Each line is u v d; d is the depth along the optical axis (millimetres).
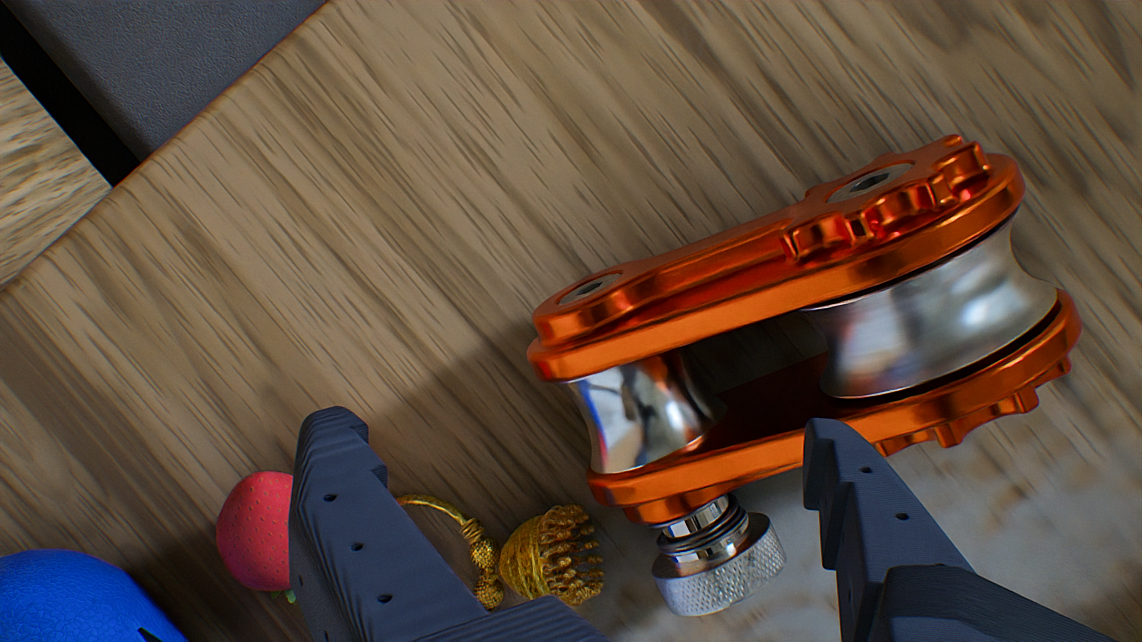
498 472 372
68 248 373
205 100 692
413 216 359
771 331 354
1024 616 189
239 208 365
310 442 230
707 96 343
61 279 376
